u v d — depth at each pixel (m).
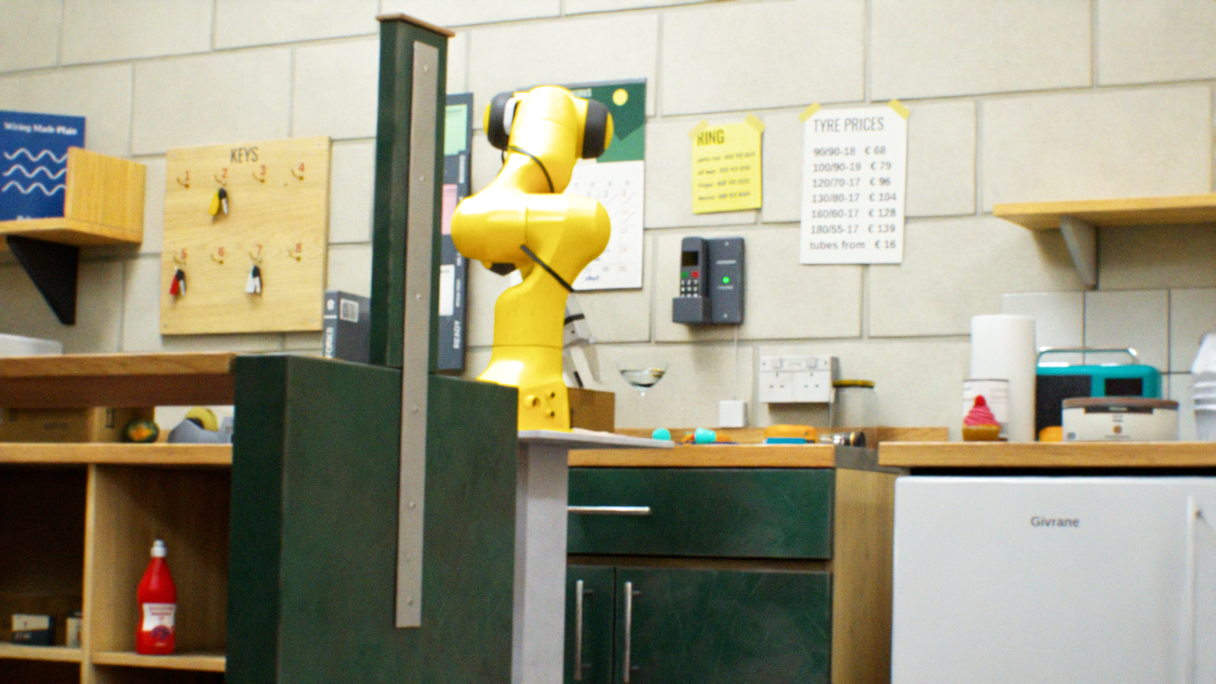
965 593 3.810
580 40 4.933
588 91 4.904
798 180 4.670
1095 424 3.818
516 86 4.996
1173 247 4.303
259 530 2.601
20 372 2.785
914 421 4.512
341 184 5.187
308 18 5.269
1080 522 3.730
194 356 2.664
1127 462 3.698
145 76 5.477
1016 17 4.485
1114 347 4.177
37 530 5.495
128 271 5.449
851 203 4.609
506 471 2.996
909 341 4.535
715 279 4.710
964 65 4.526
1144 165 4.343
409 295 2.805
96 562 4.759
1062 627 3.729
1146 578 3.672
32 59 5.650
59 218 5.207
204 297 5.311
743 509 4.058
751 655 4.027
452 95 5.063
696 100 4.793
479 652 2.931
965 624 3.805
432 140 2.854
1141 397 4.113
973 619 3.800
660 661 4.107
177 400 3.143
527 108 3.999
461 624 2.896
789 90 4.698
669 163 4.809
